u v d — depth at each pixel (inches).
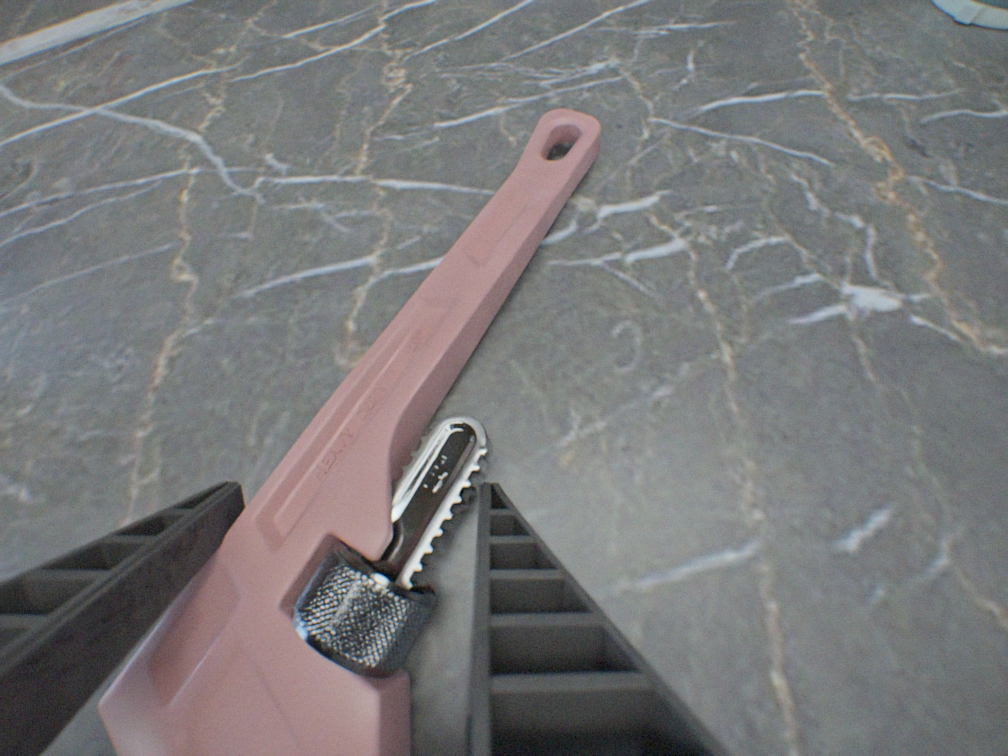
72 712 2.36
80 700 2.41
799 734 3.63
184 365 5.45
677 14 8.80
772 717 3.69
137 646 4.08
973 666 3.80
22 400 5.30
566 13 8.94
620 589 4.18
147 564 2.91
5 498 4.76
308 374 5.34
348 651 3.08
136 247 6.39
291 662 3.22
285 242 6.32
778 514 4.43
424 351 4.52
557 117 6.42
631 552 4.32
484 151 7.07
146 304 5.90
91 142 7.56
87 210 6.78
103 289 6.05
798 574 4.18
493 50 8.40
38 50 9.09
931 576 4.13
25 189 7.07
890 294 5.59
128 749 3.08
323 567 3.46
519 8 9.09
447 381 4.83
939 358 5.16
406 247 6.20
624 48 8.30
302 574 3.60
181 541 3.24
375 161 7.05
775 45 8.21
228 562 3.66
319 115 7.66
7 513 4.68
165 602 3.08
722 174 6.67
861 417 4.87
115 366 5.48
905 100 7.37
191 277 6.09
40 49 9.10
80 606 2.45
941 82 7.57
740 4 8.92
